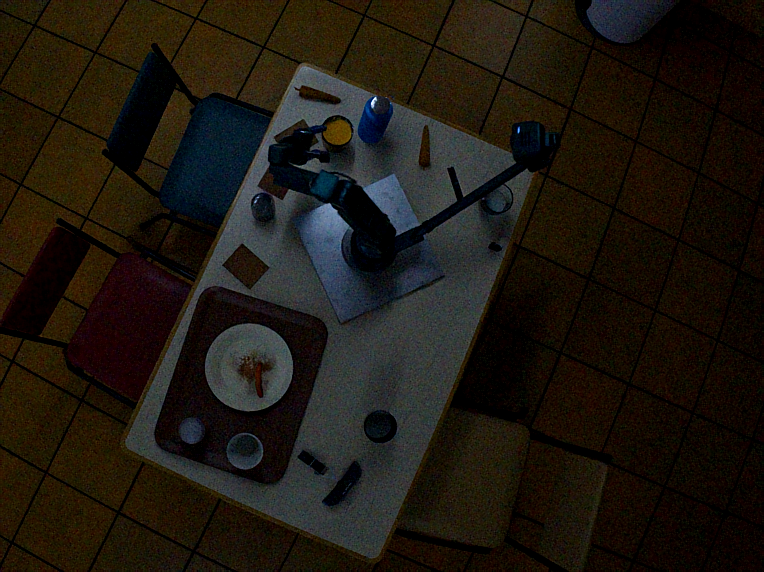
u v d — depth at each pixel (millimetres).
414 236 1784
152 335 2182
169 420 1823
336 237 1922
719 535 2379
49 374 2588
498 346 2584
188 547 2434
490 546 2012
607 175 2731
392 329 1877
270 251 1932
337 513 1765
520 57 2854
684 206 2694
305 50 2874
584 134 2772
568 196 2714
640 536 2395
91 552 2429
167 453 1809
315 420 1824
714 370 2535
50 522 2457
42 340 2055
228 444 1708
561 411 2520
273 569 2409
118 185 2755
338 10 2914
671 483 2438
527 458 2483
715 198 2699
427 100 2816
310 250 1915
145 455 1809
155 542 2438
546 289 2630
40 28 2924
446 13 2906
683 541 2382
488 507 2036
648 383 2533
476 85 2827
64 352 2524
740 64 2838
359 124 1959
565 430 2503
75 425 2542
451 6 2914
